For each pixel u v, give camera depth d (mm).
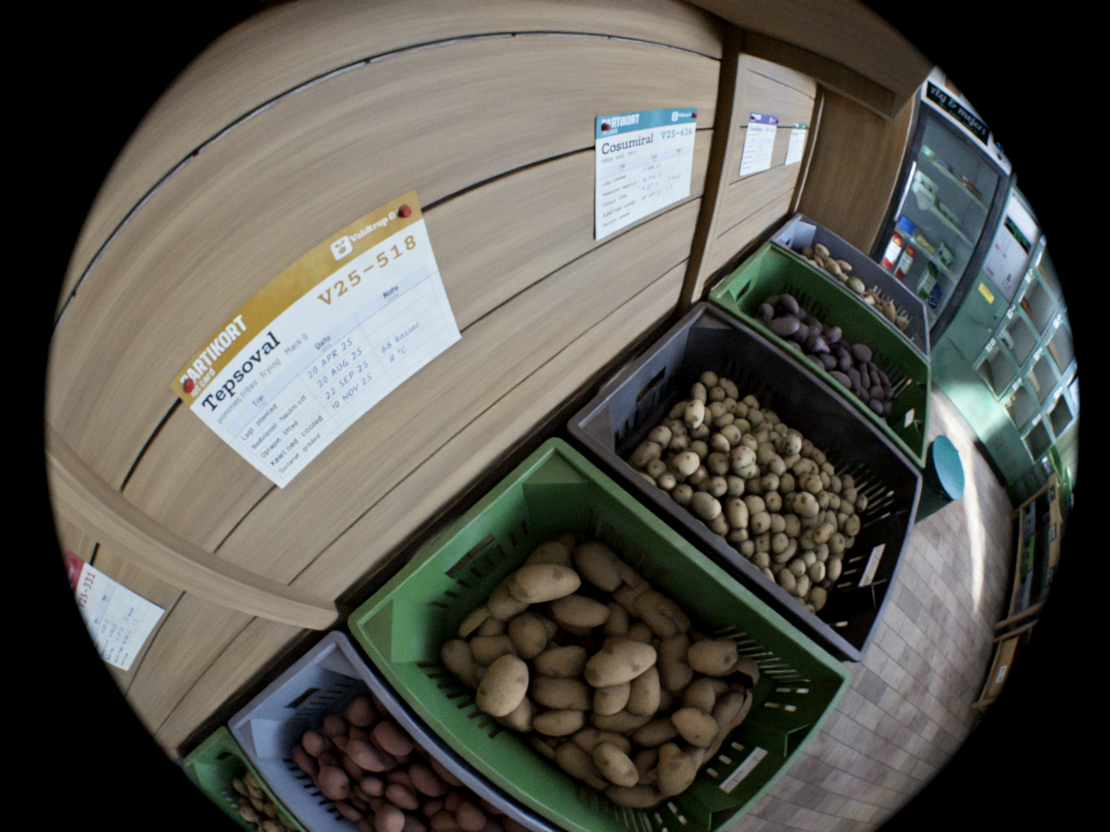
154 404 122
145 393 112
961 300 1024
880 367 815
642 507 475
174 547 152
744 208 678
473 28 129
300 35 59
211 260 121
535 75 192
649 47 221
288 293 181
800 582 494
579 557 553
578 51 191
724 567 460
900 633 857
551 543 563
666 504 476
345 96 119
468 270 292
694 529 456
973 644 608
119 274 60
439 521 515
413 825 243
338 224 181
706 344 695
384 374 286
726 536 568
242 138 88
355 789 279
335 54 89
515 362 428
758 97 409
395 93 141
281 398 217
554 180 289
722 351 709
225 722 272
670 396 782
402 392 320
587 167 304
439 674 500
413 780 315
